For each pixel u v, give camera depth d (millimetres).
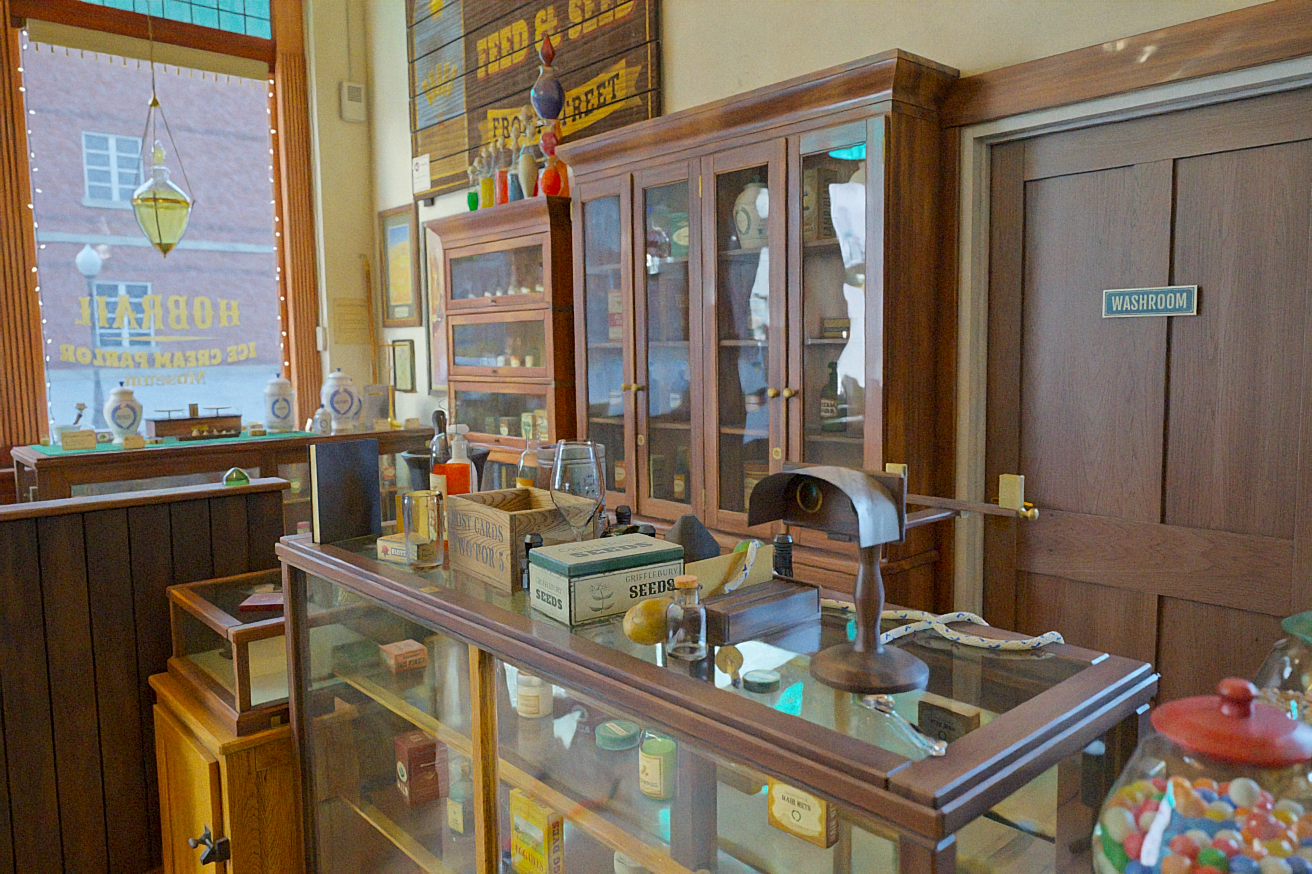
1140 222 2310
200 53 4745
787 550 1437
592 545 1429
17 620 2225
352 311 5243
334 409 4582
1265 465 2159
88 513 2311
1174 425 2299
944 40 2583
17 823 2250
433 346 4861
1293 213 2081
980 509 1171
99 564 2334
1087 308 2436
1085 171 2400
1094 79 2266
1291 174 2079
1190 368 2262
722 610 1210
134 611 2397
